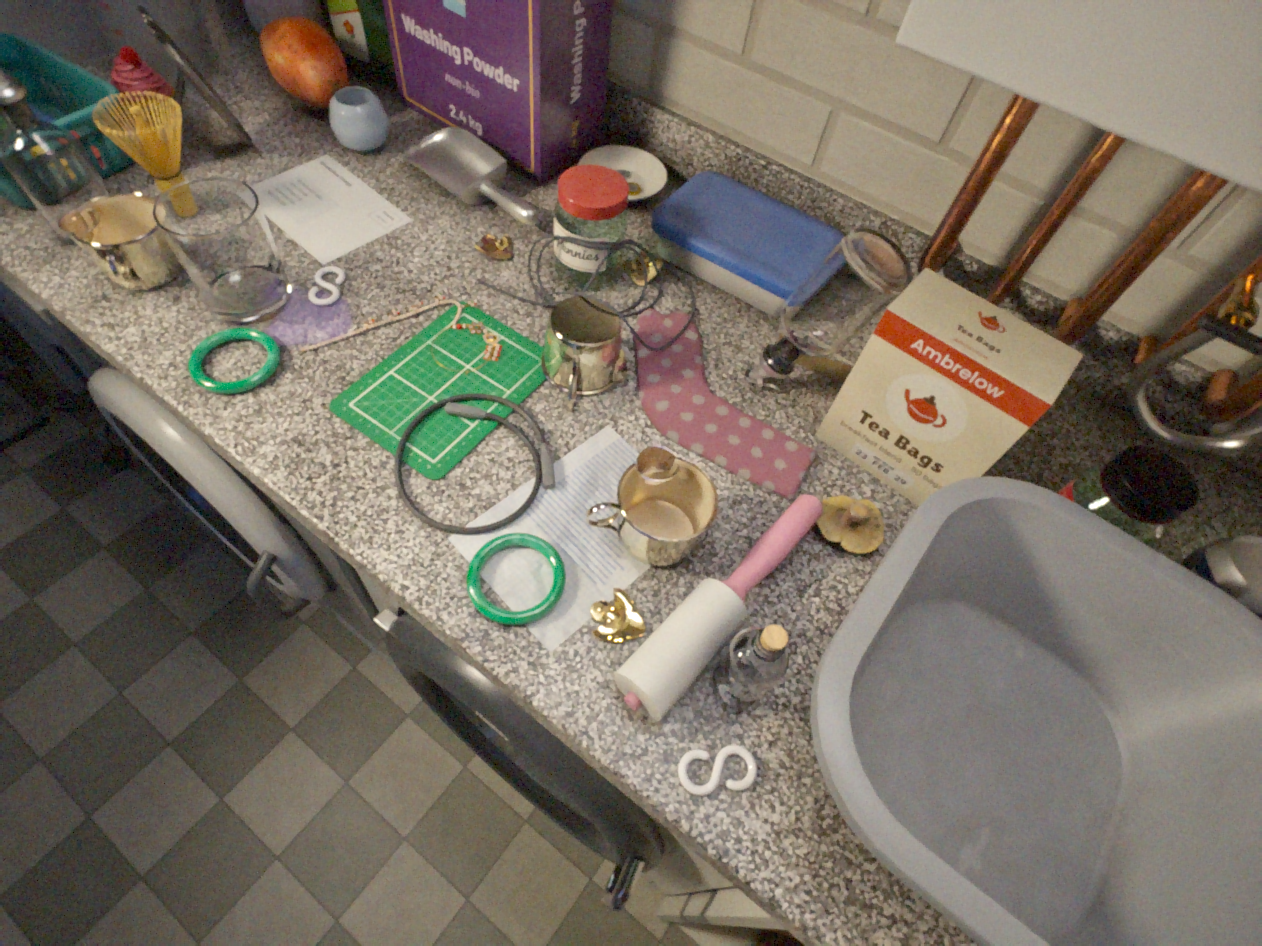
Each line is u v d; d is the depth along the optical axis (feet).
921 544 1.450
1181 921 1.249
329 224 2.402
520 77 2.355
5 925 3.541
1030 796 1.533
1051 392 1.526
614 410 2.057
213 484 2.764
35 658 4.282
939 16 1.085
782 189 2.499
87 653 4.328
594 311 1.997
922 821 1.483
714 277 2.373
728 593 1.599
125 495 4.962
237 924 3.634
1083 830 1.504
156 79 2.535
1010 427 1.613
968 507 1.536
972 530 1.608
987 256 2.258
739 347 2.256
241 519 2.834
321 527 1.754
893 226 2.335
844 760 1.187
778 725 1.581
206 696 4.253
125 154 2.433
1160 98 0.988
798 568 1.816
